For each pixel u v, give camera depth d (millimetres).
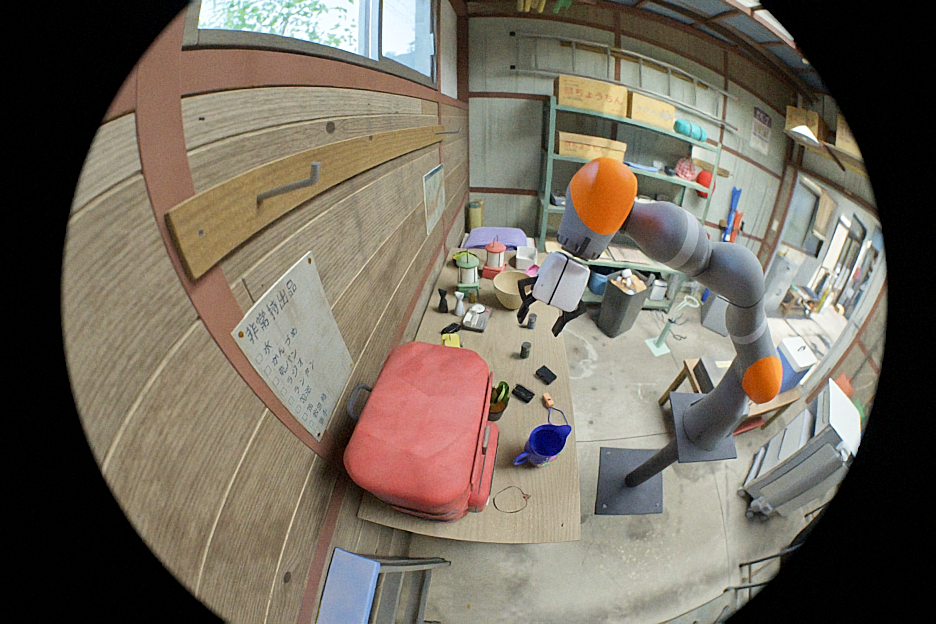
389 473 305
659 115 1349
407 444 340
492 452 518
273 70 206
